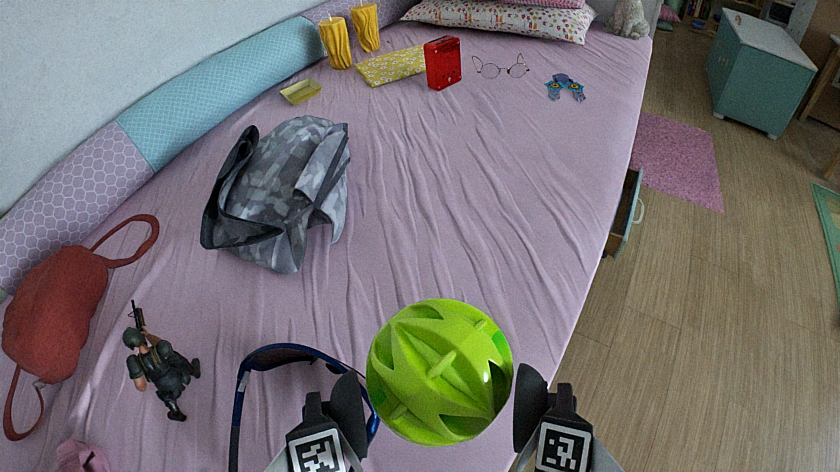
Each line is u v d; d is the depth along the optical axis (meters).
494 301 0.353
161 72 0.646
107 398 0.297
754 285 0.839
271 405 0.296
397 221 0.444
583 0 0.661
